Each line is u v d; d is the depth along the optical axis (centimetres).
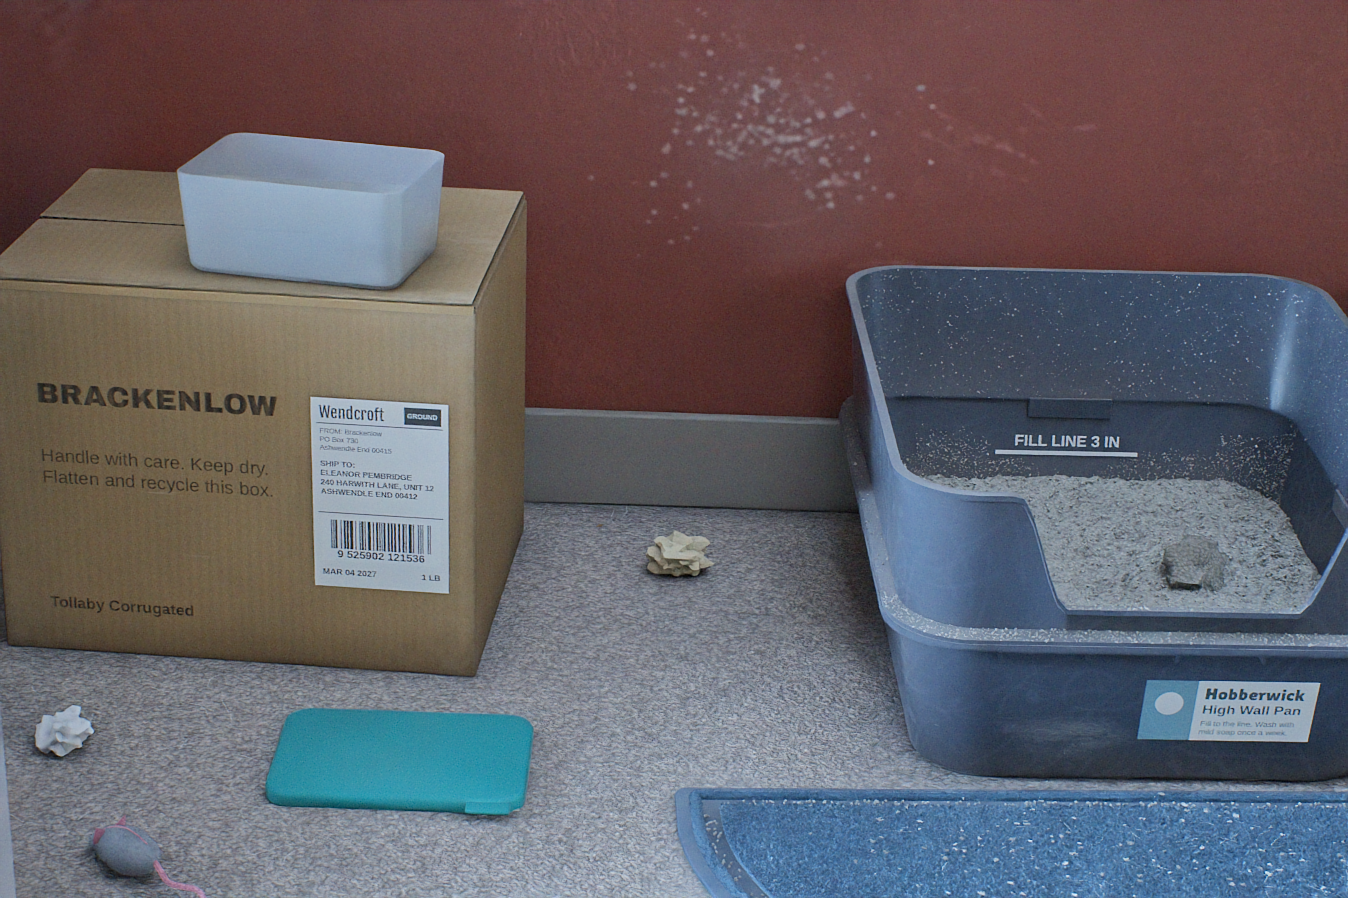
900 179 212.4
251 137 211.7
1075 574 202.0
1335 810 177.4
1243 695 177.2
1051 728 178.6
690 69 209.1
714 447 220.7
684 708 189.6
